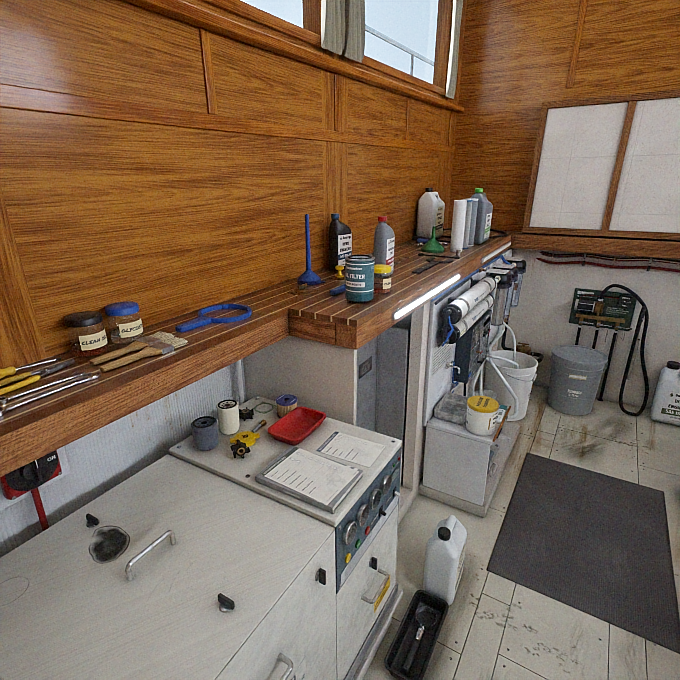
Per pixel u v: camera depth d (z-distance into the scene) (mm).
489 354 2668
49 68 925
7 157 889
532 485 2238
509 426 2642
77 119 985
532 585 1708
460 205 2210
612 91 2565
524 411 2822
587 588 1698
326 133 1761
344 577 1073
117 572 880
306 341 1404
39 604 820
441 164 2922
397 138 2314
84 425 874
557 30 2610
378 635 1364
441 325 1966
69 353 1040
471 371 2279
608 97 2505
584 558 1827
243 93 1373
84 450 1133
